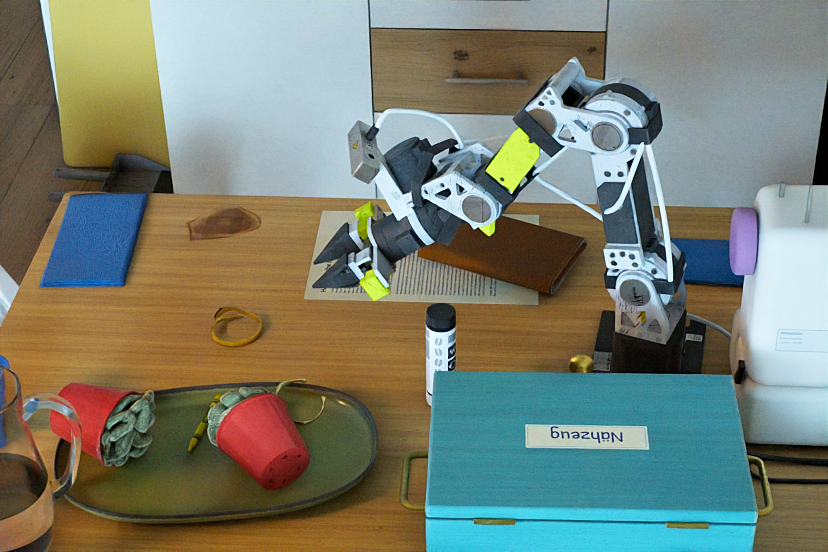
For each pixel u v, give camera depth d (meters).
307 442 1.787
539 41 3.243
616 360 1.860
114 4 3.595
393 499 1.719
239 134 3.426
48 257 2.117
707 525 1.488
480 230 2.098
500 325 1.972
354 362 1.917
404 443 1.794
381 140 3.406
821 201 1.672
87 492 1.727
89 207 2.204
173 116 3.413
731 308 1.991
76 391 1.744
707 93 3.280
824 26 3.174
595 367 1.884
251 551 1.659
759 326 1.690
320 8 3.239
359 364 1.914
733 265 1.685
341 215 2.186
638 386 1.638
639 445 1.562
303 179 3.478
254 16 3.261
